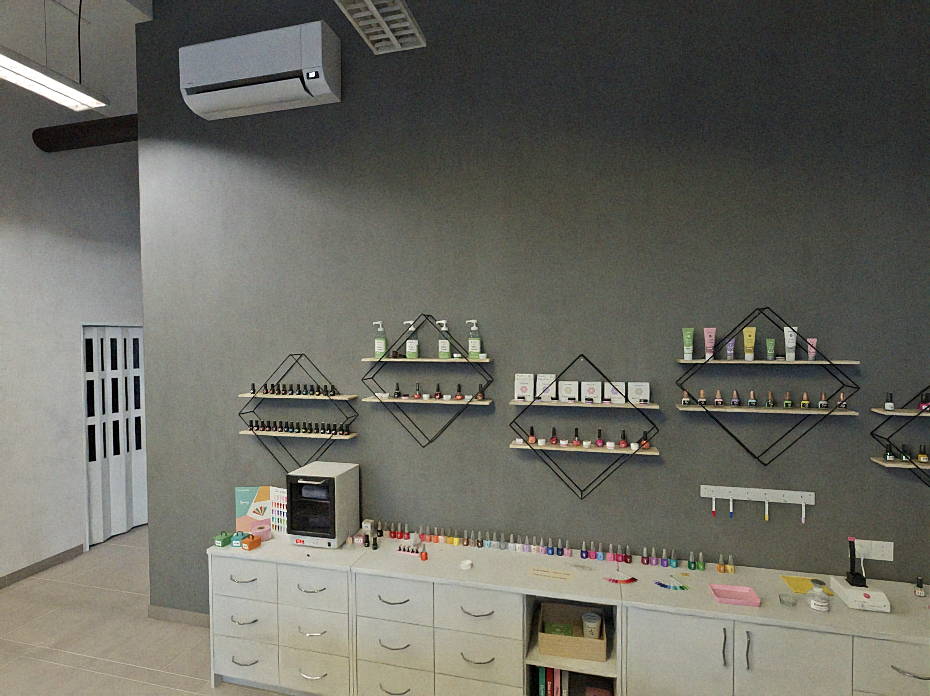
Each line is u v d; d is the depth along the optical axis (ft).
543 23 8.107
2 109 11.849
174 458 10.269
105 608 10.905
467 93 8.464
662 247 7.744
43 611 10.803
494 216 8.408
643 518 7.935
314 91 8.741
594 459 8.104
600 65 7.900
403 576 7.394
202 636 9.856
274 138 9.446
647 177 7.770
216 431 9.982
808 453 7.315
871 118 6.993
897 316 6.983
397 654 7.500
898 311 6.979
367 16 6.651
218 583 8.300
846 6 7.030
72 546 13.449
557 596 6.815
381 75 8.854
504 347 8.430
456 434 8.693
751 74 7.360
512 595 7.017
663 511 7.855
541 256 8.226
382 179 8.908
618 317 7.943
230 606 8.251
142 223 10.301
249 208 9.632
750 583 7.022
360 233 9.049
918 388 6.945
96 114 14.103
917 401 6.953
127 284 15.046
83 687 8.437
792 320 7.317
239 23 9.568
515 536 8.478
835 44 7.077
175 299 10.144
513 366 8.400
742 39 7.376
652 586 6.958
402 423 8.948
